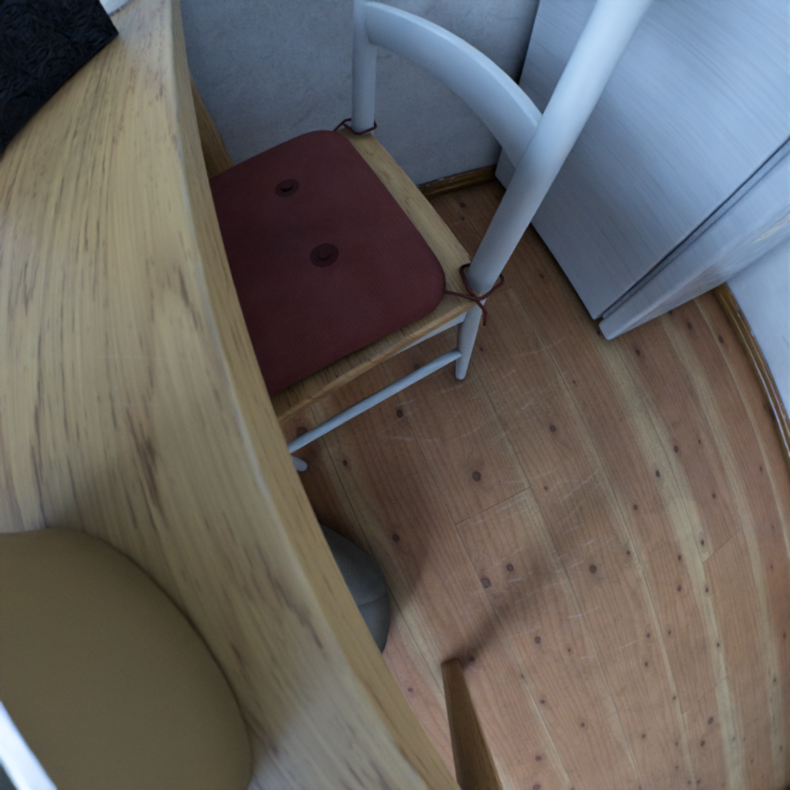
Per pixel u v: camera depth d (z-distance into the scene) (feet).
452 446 2.652
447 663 2.307
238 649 0.217
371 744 0.200
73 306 0.278
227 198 1.289
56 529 0.219
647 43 0.983
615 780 1.947
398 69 1.713
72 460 0.247
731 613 2.243
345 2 1.174
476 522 2.539
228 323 0.305
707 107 0.945
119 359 0.264
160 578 0.228
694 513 2.470
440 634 2.376
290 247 1.223
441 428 2.679
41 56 0.321
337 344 1.162
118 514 0.238
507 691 2.252
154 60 0.381
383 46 0.973
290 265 1.208
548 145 0.648
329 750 0.199
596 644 2.298
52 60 0.347
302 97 1.688
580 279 2.617
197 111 1.222
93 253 0.290
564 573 2.436
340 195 1.266
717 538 2.409
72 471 0.245
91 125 0.350
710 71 0.817
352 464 2.643
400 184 1.386
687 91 0.982
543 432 2.654
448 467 2.623
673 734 2.012
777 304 2.187
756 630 2.169
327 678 0.213
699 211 1.318
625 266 2.066
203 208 0.345
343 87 1.724
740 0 0.500
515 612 2.391
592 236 2.238
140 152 0.320
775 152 0.793
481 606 2.412
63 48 0.350
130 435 0.250
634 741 2.042
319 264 1.203
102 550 0.214
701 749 1.920
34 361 0.268
